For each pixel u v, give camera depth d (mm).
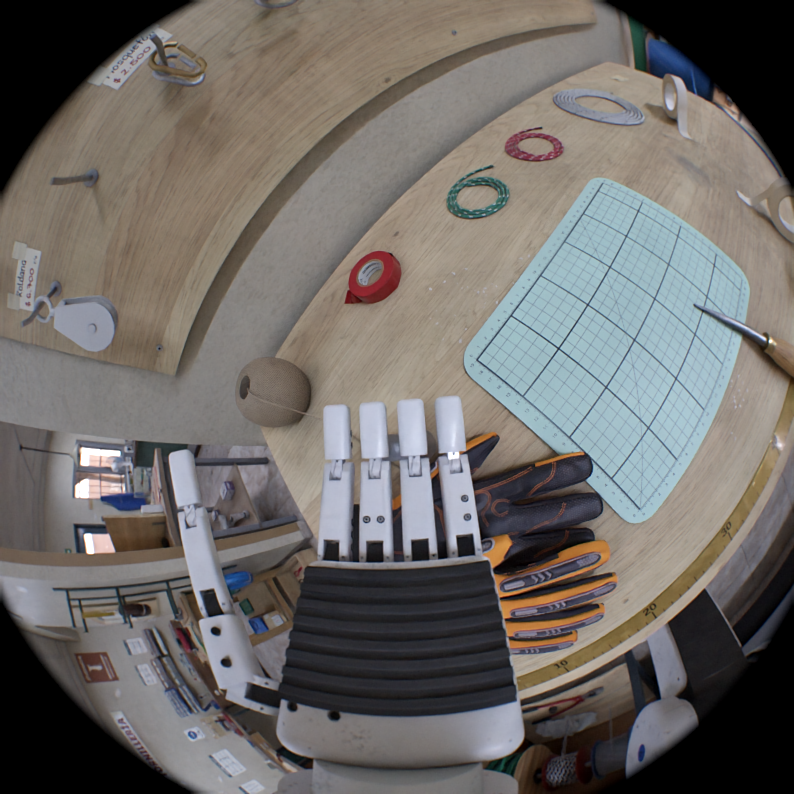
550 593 122
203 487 2447
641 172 121
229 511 1455
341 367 287
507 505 167
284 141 156
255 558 1095
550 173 185
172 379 279
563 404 169
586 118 147
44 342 80
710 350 98
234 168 149
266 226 236
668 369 124
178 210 142
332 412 130
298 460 305
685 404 112
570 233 173
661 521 111
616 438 144
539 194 192
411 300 253
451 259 236
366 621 63
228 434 432
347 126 185
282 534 1260
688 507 98
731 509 66
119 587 401
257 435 492
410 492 114
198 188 140
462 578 76
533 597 126
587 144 155
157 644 1075
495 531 160
